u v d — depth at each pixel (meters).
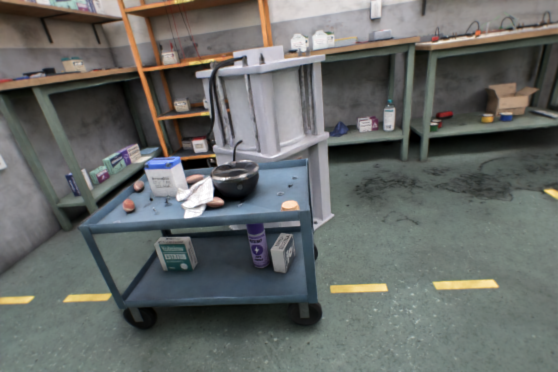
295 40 2.173
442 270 1.204
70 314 1.249
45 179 1.794
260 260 1.111
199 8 2.387
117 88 2.683
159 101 2.790
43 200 1.868
